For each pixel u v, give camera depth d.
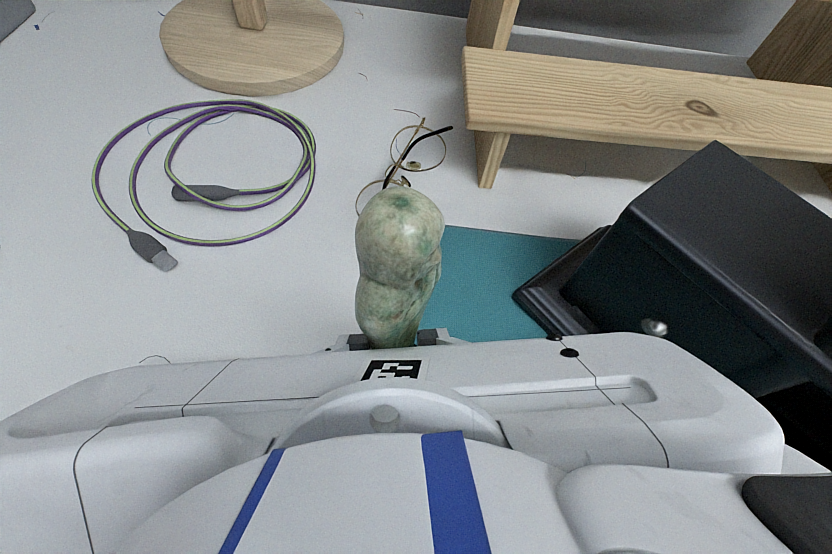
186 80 0.390
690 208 0.209
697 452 0.086
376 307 0.125
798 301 0.186
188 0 0.422
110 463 0.077
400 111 0.401
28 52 0.386
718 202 0.214
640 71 0.347
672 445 0.087
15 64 0.376
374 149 0.371
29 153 0.327
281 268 0.300
